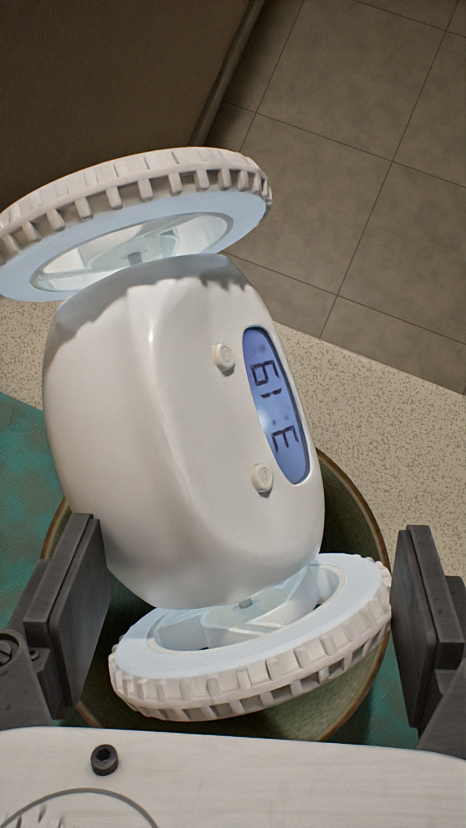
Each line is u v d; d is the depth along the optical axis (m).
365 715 0.397
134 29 0.911
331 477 0.337
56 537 0.340
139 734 0.111
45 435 0.427
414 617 0.146
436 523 0.406
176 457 0.155
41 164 0.814
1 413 0.430
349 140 1.373
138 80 0.988
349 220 1.357
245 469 0.175
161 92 1.093
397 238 1.346
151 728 0.343
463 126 1.357
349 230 1.355
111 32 0.852
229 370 0.179
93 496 0.170
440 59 1.374
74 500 0.179
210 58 1.260
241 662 0.157
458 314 1.322
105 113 0.927
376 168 1.363
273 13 1.411
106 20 0.828
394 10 1.392
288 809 0.097
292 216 1.366
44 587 0.148
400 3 1.392
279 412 0.190
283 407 0.192
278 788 0.100
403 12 1.390
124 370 0.161
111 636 0.377
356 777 0.102
